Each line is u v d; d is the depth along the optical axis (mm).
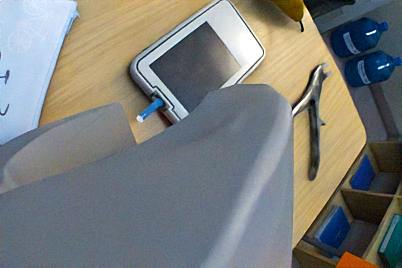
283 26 409
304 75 426
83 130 84
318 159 409
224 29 321
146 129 294
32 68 231
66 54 257
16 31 225
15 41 224
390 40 1505
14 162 55
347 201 1452
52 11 241
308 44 436
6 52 222
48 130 70
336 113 463
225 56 321
